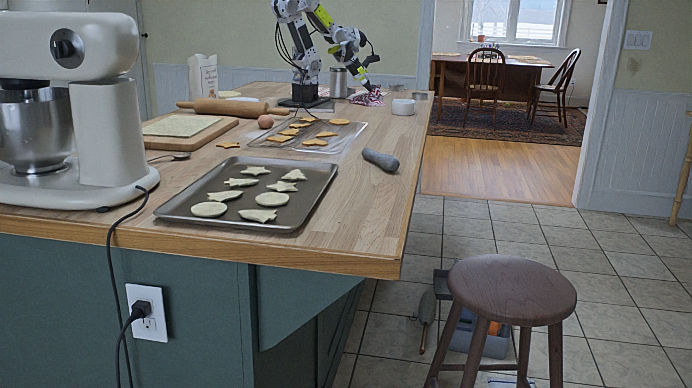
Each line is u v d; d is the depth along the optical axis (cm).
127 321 86.5
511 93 699.2
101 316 97.8
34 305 100.1
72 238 90.1
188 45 371.9
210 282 90.4
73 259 94.3
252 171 116.2
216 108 174.6
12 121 91.6
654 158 340.1
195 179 112.8
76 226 89.0
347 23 346.9
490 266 140.1
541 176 428.9
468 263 141.1
